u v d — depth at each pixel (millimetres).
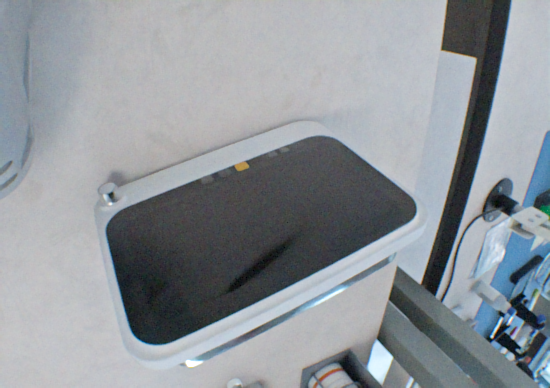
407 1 333
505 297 906
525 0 417
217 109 298
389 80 368
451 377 495
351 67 339
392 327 591
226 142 316
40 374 329
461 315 785
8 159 161
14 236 262
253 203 249
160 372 407
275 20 285
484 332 960
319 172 268
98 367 361
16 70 139
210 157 304
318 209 239
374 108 375
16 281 278
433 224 2065
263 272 205
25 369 318
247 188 262
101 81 246
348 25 317
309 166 275
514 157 576
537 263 859
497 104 482
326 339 537
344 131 371
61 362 335
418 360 529
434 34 369
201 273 208
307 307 231
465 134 598
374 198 242
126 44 243
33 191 255
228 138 315
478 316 853
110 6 226
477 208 583
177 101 280
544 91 539
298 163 279
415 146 433
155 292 200
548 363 2721
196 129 298
